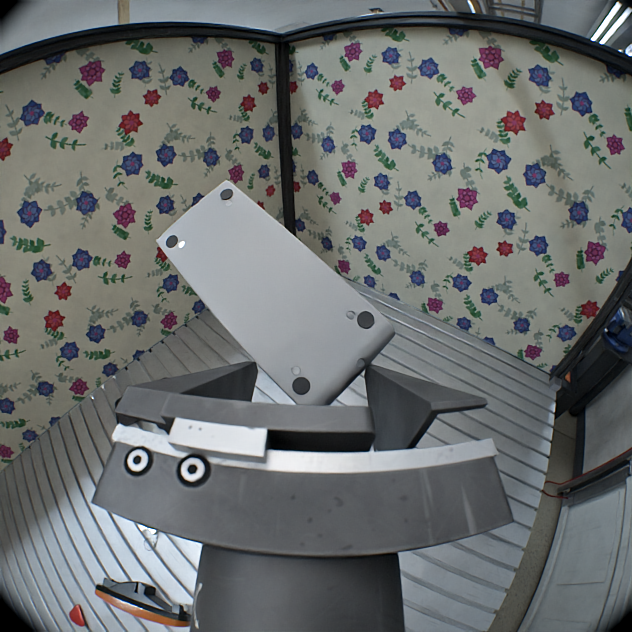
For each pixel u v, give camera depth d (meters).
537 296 0.503
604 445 0.798
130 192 0.441
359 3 1.488
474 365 0.605
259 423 0.054
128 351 0.584
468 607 0.207
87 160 0.331
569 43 0.165
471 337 0.679
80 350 0.462
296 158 0.735
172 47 0.326
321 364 0.142
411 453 0.053
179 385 0.073
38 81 0.166
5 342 0.289
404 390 0.086
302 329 0.147
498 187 0.446
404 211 0.627
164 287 0.616
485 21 0.236
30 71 0.141
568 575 0.433
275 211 0.832
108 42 0.220
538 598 0.457
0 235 0.234
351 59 0.455
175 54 0.342
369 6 1.538
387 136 0.537
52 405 0.414
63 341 0.417
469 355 0.632
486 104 0.361
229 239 0.162
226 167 0.611
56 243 0.345
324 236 0.849
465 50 0.311
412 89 0.431
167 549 0.289
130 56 0.276
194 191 0.571
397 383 0.094
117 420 0.460
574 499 0.751
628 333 0.637
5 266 0.261
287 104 0.622
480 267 0.573
